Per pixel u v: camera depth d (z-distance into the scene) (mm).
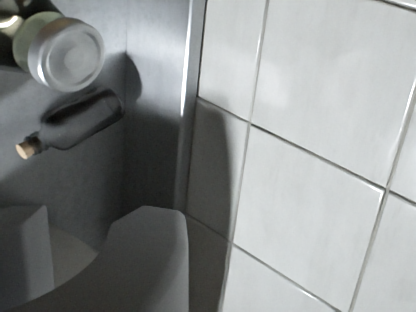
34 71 277
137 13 499
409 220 417
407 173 407
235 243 547
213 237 565
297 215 485
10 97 436
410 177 406
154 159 549
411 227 418
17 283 164
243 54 467
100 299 123
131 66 527
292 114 455
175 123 513
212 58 490
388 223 430
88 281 130
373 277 455
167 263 141
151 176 560
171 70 495
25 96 447
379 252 443
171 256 146
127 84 539
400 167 409
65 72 289
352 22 396
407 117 395
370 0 383
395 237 430
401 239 427
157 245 152
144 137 548
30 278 171
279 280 524
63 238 460
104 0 480
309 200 472
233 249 551
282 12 430
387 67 390
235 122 497
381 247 441
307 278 501
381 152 414
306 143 455
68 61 287
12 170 464
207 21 481
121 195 604
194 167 550
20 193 481
